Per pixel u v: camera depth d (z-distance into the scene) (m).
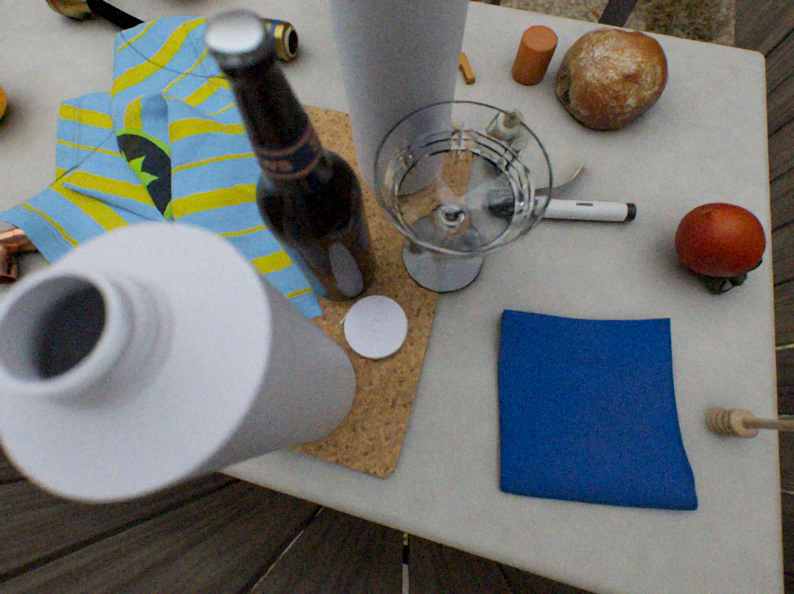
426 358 0.333
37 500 0.402
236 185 0.367
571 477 0.291
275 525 0.519
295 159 0.172
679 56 0.436
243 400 0.112
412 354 0.329
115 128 0.383
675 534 0.288
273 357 0.121
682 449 0.301
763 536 0.287
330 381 0.215
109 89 0.434
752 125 0.405
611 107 0.374
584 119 0.395
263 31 0.127
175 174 0.360
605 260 0.359
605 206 0.358
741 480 0.299
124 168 0.388
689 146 0.398
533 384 0.318
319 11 0.468
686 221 0.316
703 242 0.303
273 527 0.511
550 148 0.400
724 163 0.390
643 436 0.304
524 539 0.289
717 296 0.346
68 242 0.366
